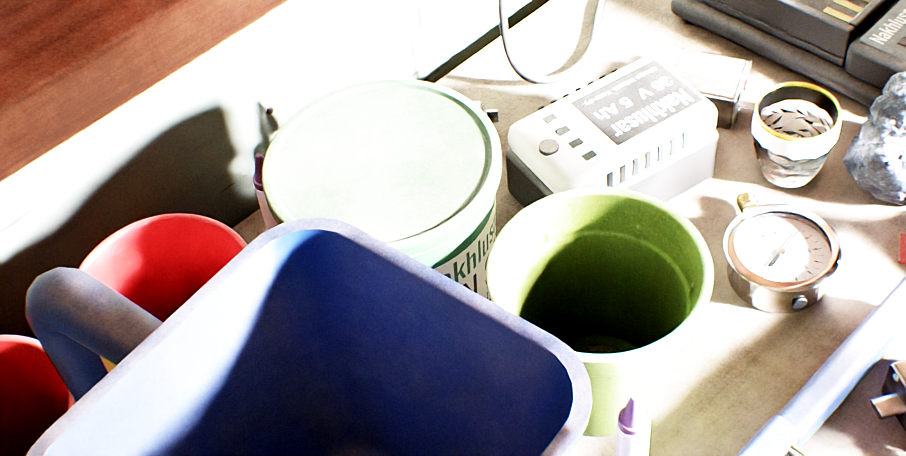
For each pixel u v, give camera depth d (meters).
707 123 0.761
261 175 0.731
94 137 0.724
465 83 0.893
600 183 0.737
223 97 0.779
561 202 0.659
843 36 0.817
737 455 0.625
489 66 0.903
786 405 0.649
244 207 0.848
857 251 0.756
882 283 0.737
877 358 0.680
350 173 0.667
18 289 0.732
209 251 0.706
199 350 0.496
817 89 0.779
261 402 0.536
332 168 0.671
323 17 0.810
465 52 0.941
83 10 0.312
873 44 0.808
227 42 0.749
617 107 0.766
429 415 0.540
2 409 0.678
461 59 0.942
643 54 0.897
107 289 0.520
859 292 0.734
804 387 0.654
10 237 0.713
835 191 0.790
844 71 0.834
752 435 0.675
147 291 0.720
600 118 0.761
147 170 0.762
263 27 0.778
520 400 0.488
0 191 0.695
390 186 0.657
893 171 0.742
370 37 0.848
